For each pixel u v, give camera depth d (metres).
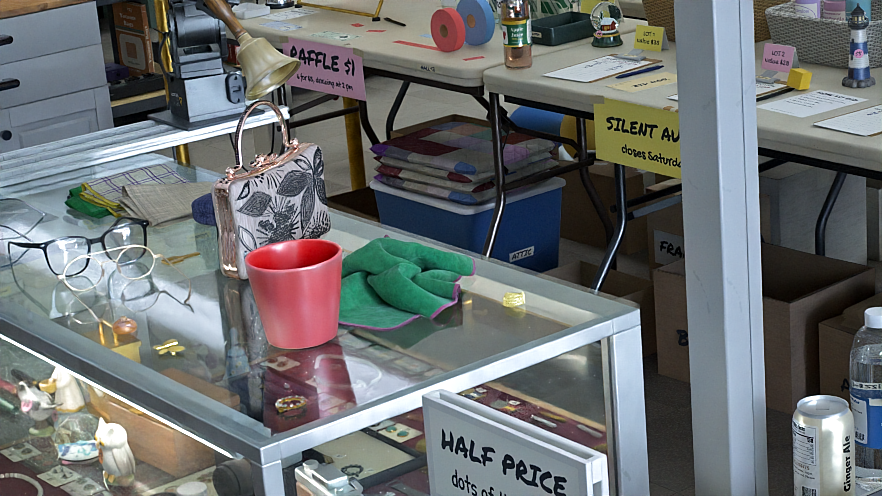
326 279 2.015
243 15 5.184
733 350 2.063
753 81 1.999
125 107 7.067
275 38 4.985
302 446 1.837
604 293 4.736
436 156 4.838
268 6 5.233
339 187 6.241
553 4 4.803
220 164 6.650
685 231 2.060
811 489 2.055
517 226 4.863
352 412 1.873
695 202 2.036
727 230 2.019
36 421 2.430
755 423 2.110
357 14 5.075
